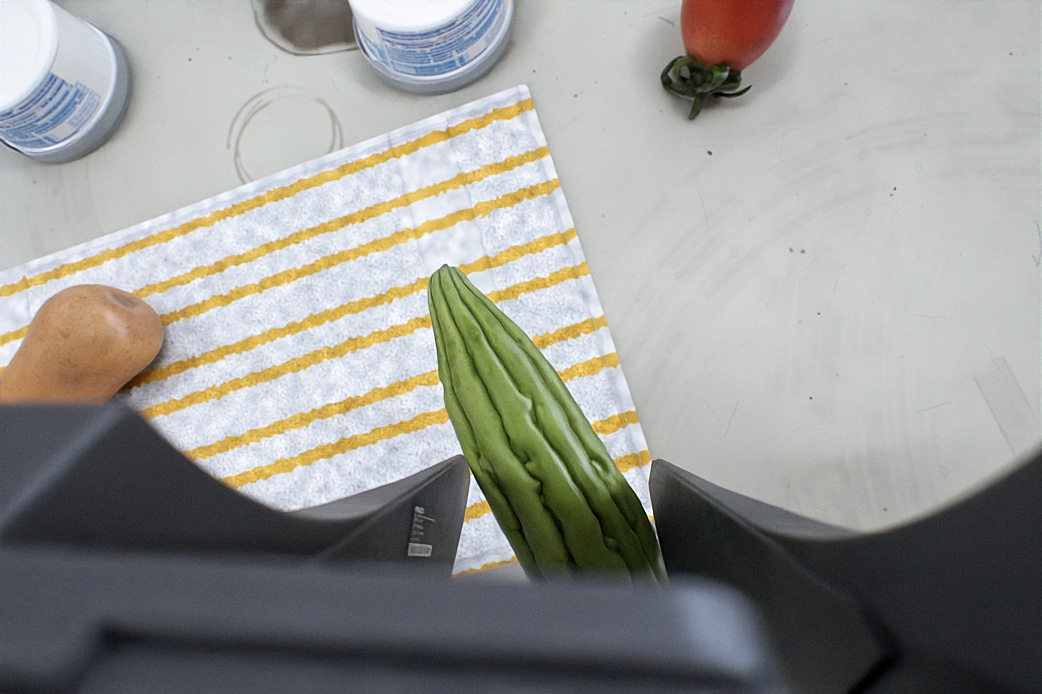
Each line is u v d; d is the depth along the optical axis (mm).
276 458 290
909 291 264
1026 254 259
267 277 307
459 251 293
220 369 302
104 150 339
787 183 279
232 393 299
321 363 294
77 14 359
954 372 256
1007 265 260
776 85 288
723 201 282
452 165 302
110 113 332
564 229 287
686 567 104
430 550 104
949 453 251
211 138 330
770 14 239
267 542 51
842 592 51
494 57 305
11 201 343
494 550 268
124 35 351
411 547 92
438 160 303
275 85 330
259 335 302
